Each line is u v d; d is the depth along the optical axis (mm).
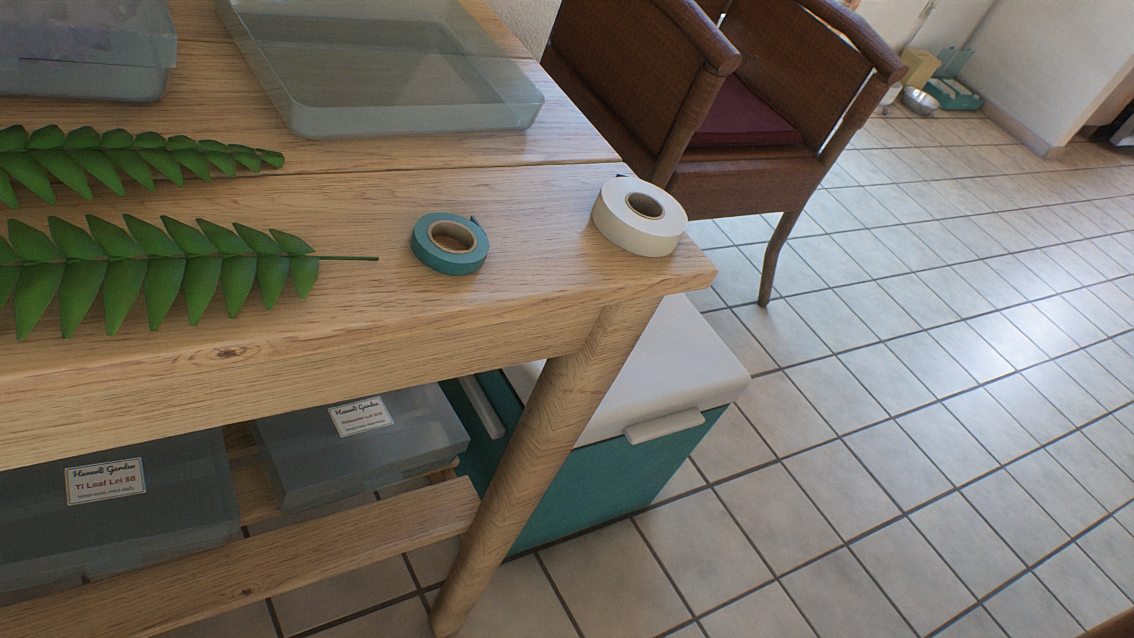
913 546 1612
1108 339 2584
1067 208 3326
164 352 449
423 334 553
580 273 630
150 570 852
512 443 896
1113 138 4080
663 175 1520
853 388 1924
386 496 1289
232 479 957
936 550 1628
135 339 448
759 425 1715
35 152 500
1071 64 3554
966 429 1964
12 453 500
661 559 1382
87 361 429
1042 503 1854
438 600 1127
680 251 702
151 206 525
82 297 434
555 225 665
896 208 2748
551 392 818
